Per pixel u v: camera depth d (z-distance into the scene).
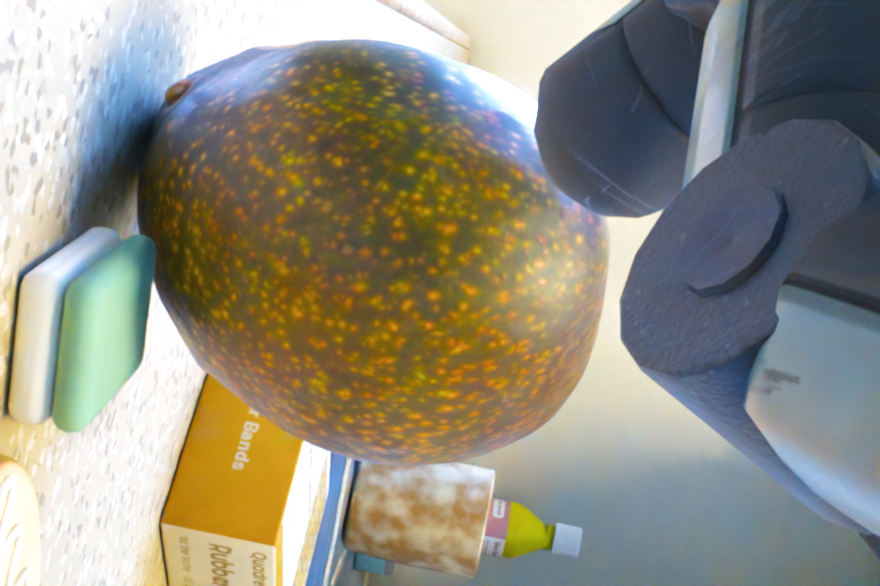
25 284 0.230
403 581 1.608
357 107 0.245
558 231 0.244
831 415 0.073
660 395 1.563
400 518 1.072
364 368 0.243
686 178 0.098
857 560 1.574
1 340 0.228
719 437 1.565
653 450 1.571
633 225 1.541
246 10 0.363
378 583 1.610
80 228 0.259
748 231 0.084
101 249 0.251
